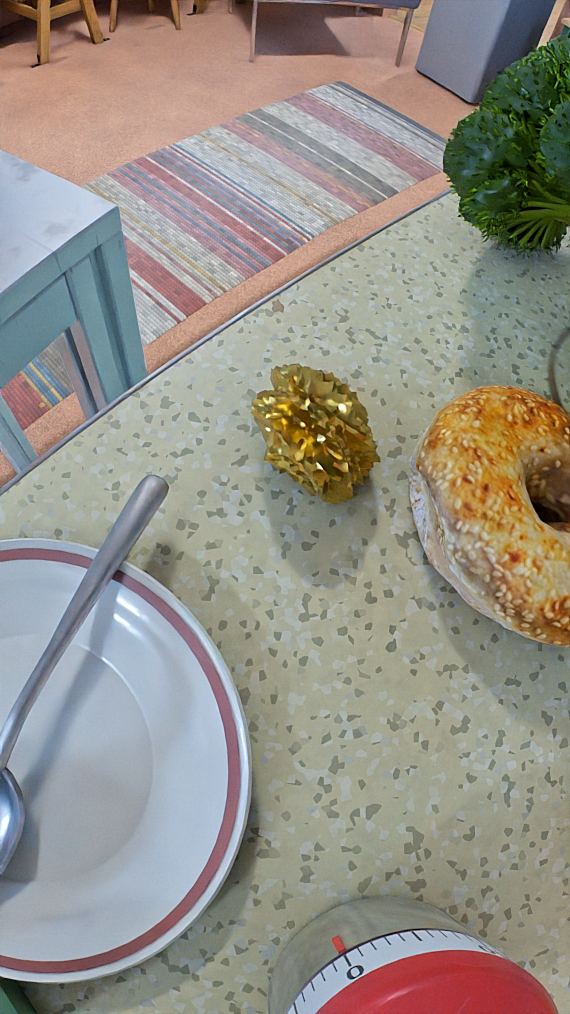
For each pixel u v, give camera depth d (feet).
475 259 0.817
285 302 0.731
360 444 0.576
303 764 0.514
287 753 0.517
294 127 5.615
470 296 0.781
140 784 0.474
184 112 5.585
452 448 0.555
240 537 0.597
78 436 0.621
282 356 0.695
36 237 0.777
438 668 0.566
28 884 0.419
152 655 0.511
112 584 0.520
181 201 4.887
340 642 0.566
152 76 5.919
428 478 0.562
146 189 4.920
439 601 0.594
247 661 0.548
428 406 0.691
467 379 0.717
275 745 0.518
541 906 0.474
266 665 0.548
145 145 5.249
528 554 0.507
